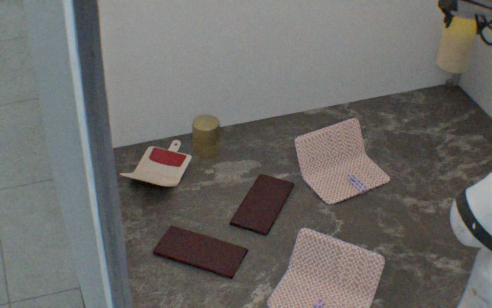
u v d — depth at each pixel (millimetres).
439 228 1675
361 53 1971
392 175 1818
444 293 1521
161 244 1596
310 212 1706
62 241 2667
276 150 1882
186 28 1735
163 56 1759
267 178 1780
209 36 1771
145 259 1574
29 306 2421
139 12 1665
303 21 1842
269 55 1868
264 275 1550
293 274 1546
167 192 1744
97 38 563
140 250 1594
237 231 1650
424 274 1563
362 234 1654
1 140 3120
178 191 1748
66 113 743
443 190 1779
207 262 1560
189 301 1487
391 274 1561
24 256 2599
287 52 1882
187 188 1758
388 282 1543
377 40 1963
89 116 603
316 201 1736
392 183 1795
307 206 1722
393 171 1831
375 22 1924
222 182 1779
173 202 1718
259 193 1737
